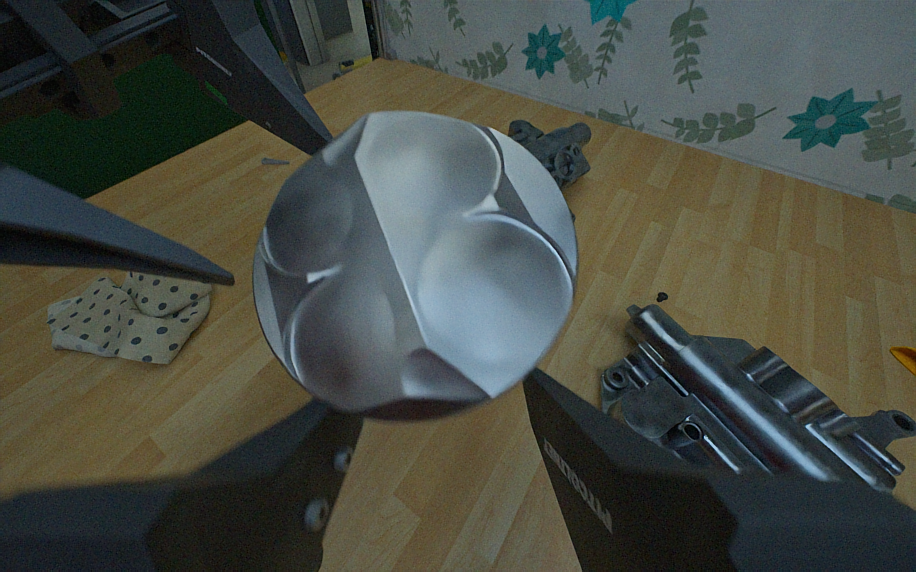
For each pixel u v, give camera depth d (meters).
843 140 0.452
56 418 0.295
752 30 0.432
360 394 0.075
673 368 0.278
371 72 0.736
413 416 0.073
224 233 0.434
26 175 0.087
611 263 0.404
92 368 0.323
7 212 0.083
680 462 0.067
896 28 0.370
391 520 0.251
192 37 0.137
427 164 0.092
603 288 0.382
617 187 0.493
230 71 0.142
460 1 0.615
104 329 0.328
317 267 0.086
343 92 0.677
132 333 0.306
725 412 0.252
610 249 0.418
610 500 0.069
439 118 0.101
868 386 0.314
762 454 0.237
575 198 0.478
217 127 1.202
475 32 0.637
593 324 0.353
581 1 0.513
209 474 0.062
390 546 0.242
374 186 0.088
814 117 0.453
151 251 0.100
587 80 0.582
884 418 0.262
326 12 2.985
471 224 0.087
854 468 0.235
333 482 0.090
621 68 0.542
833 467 0.220
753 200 0.476
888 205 0.469
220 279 0.113
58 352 0.333
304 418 0.083
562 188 0.441
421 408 0.072
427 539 0.244
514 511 0.255
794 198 0.479
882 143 0.433
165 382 0.314
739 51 0.452
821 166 0.482
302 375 0.080
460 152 0.095
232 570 0.055
